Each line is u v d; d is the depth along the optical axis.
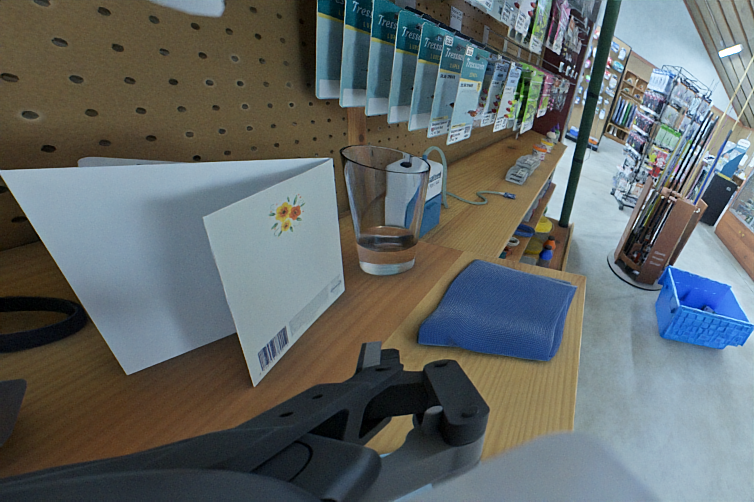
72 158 0.192
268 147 0.309
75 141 0.191
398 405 0.106
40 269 0.177
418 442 0.083
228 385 0.173
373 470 0.068
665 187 1.926
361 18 0.309
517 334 0.288
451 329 0.259
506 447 0.213
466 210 0.601
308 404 0.076
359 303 0.251
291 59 0.303
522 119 0.655
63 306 0.164
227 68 0.255
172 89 0.226
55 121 0.182
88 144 0.196
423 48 0.326
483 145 0.956
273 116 0.304
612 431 0.968
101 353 0.161
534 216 1.265
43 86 0.174
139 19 0.201
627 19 6.606
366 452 0.071
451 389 0.101
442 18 0.530
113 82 0.198
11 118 0.168
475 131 0.852
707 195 3.988
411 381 0.109
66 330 0.159
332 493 0.059
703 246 3.306
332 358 0.209
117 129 0.206
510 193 0.737
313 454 0.067
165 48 0.216
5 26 0.158
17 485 0.051
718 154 1.608
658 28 6.872
